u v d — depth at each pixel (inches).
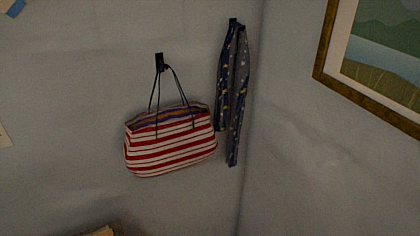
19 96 30.63
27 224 39.62
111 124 36.97
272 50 37.17
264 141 44.00
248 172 51.41
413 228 24.04
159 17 32.44
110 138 37.98
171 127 35.15
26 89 30.57
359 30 24.37
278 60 36.47
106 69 33.03
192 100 40.21
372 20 23.07
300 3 30.69
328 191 33.00
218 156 48.26
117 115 36.66
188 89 39.01
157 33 33.30
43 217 40.12
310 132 33.78
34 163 35.35
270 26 36.43
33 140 33.79
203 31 35.52
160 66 33.25
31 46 28.67
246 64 37.92
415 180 23.02
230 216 59.13
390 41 22.07
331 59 27.93
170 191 47.92
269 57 38.11
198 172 48.29
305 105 33.58
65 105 33.22
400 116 22.36
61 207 40.50
